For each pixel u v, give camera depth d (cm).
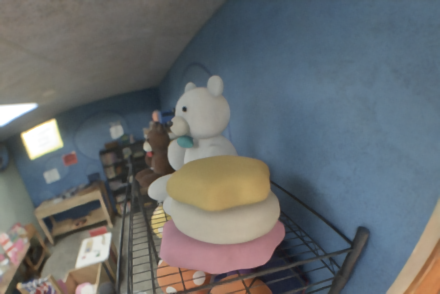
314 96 32.2
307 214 52.1
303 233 56.5
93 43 56.2
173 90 169.6
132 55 92.2
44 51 43.7
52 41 38.5
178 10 40.4
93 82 139.1
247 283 59.0
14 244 235.7
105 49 69.1
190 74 104.9
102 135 312.5
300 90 35.1
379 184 26.9
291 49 29.0
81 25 35.5
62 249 367.4
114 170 351.4
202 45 69.8
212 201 29.5
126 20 42.2
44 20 22.7
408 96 12.8
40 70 61.7
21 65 45.0
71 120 274.6
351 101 24.1
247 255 39.7
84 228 415.3
